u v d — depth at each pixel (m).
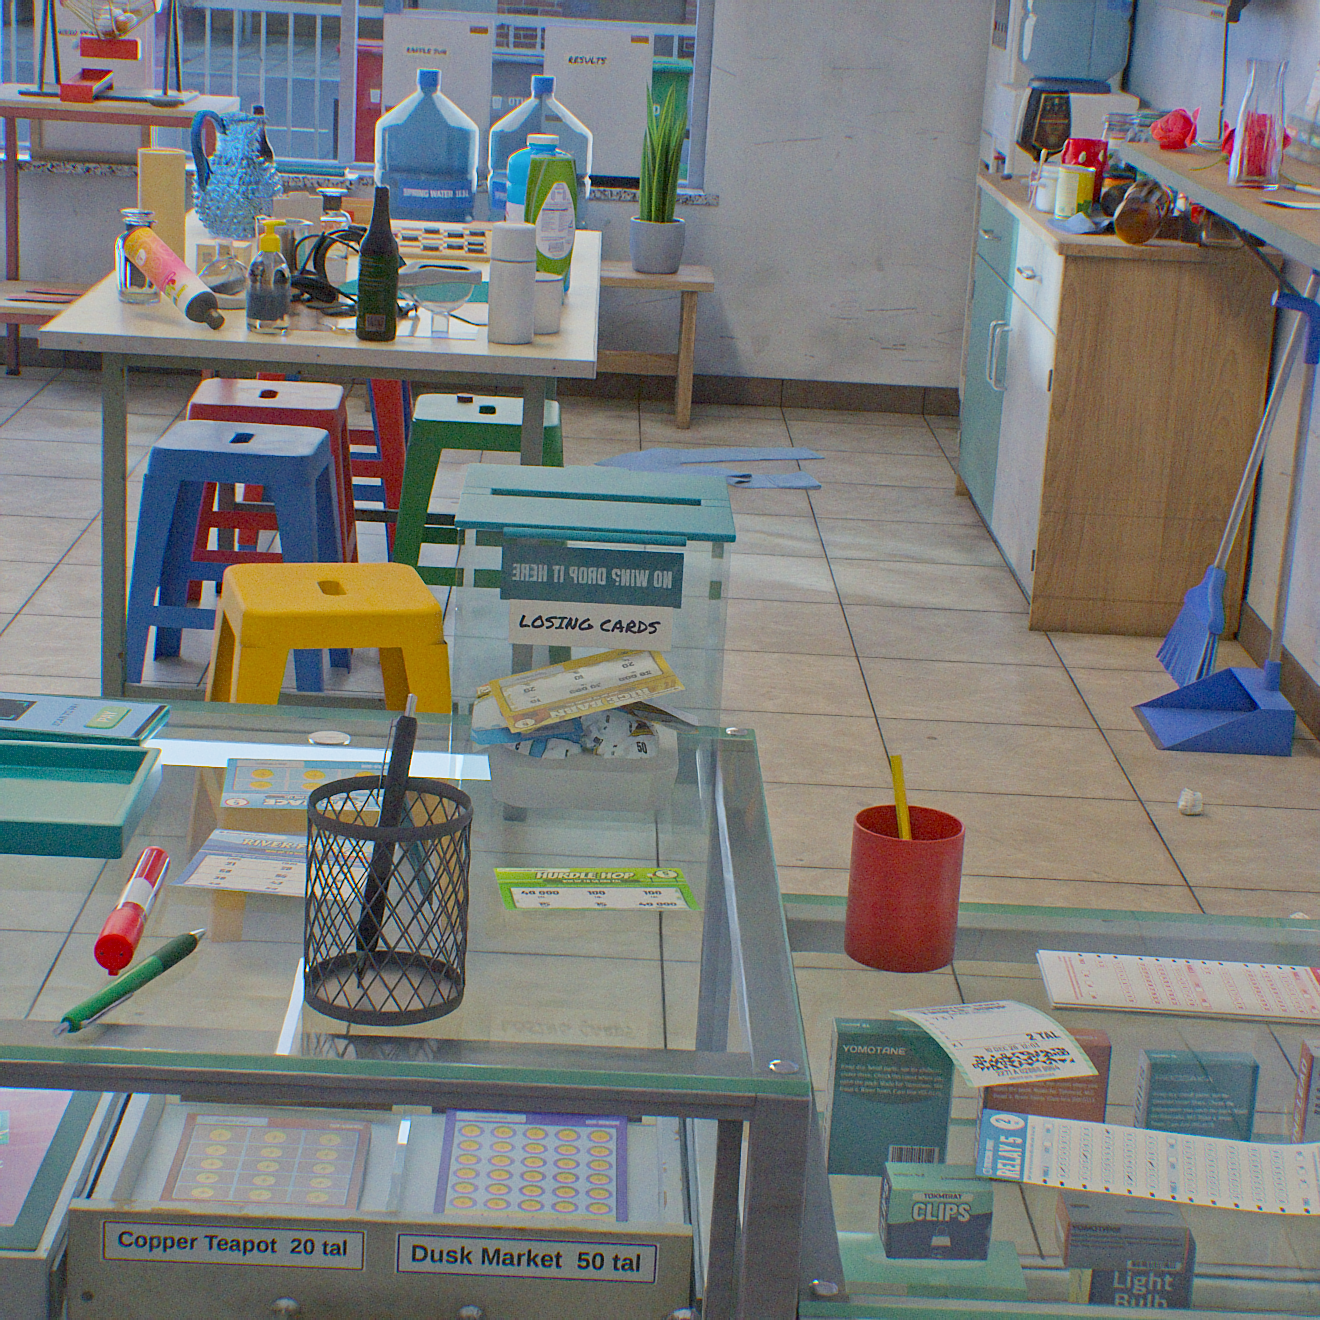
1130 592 5.586
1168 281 5.419
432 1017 1.297
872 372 7.825
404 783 1.326
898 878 1.666
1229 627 5.609
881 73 7.604
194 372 7.789
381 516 5.494
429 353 4.017
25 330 7.761
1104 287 5.420
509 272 4.083
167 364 4.117
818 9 7.556
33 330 7.762
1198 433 5.501
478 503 1.559
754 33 7.571
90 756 1.600
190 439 4.752
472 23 7.615
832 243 7.726
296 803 1.583
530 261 4.099
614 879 1.493
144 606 4.707
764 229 7.713
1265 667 4.964
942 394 7.835
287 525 4.675
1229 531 5.196
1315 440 5.140
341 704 4.262
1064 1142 1.465
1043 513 5.540
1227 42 6.046
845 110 7.629
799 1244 1.280
